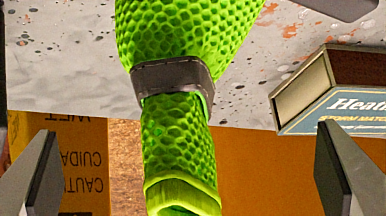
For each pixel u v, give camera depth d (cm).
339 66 29.7
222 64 22.7
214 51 21.5
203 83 20.1
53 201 15.9
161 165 18.7
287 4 26.2
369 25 29.1
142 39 20.4
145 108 19.9
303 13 27.1
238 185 88.4
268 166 81.1
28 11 23.6
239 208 88.2
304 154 75.7
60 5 23.6
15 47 25.8
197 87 19.6
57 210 16.3
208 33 21.0
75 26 25.1
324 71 30.0
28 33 25.0
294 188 76.4
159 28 20.2
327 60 29.7
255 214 83.4
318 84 30.4
